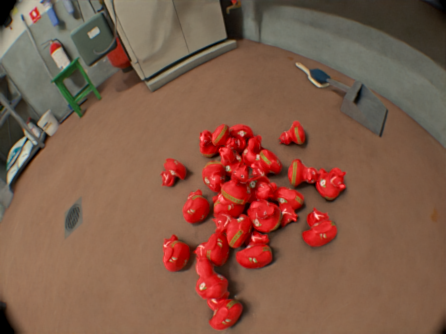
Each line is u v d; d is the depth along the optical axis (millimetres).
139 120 862
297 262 378
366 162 475
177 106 845
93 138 909
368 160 477
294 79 795
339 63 764
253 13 1026
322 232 343
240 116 702
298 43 916
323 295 318
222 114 731
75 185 707
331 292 316
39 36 787
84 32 631
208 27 986
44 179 854
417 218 325
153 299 381
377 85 632
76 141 975
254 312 333
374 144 503
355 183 449
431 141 434
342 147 527
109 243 496
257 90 787
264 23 1019
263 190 415
